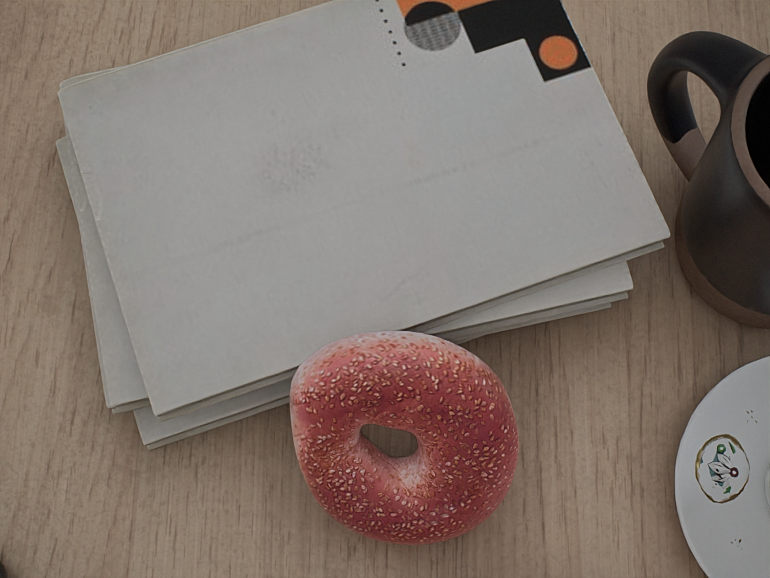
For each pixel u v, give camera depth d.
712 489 0.522
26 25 0.606
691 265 0.537
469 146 0.517
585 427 0.539
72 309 0.557
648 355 0.550
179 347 0.489
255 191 0.511
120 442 0.537
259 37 0.535
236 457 0.535
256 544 0.523
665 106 0.541
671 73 0.515
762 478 0.525
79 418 0.541
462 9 0.539
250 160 0.515
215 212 0.508
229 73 0.529
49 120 0.589
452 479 0.486
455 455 0.480
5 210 0.573
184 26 0.605
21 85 0.595
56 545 0.523
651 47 0.601
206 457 0.535
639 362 0.549
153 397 0.482
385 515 0.496
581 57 0.531
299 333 0.491
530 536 0.524
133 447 0.536
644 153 0.582
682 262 0.546
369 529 0.501
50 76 0.596
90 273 0.515
